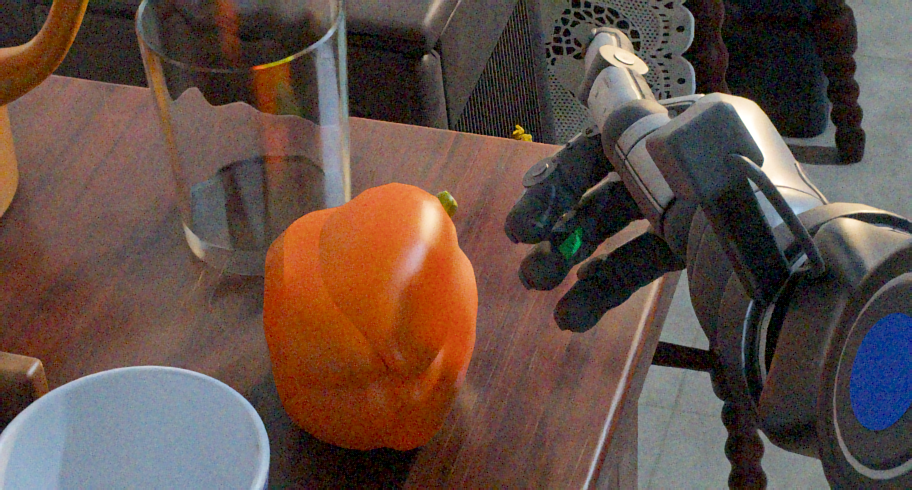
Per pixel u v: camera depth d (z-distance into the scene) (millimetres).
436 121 1078
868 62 2345
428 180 810
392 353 647
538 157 817
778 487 1849
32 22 1232
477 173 811
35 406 640
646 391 1953
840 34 2067
